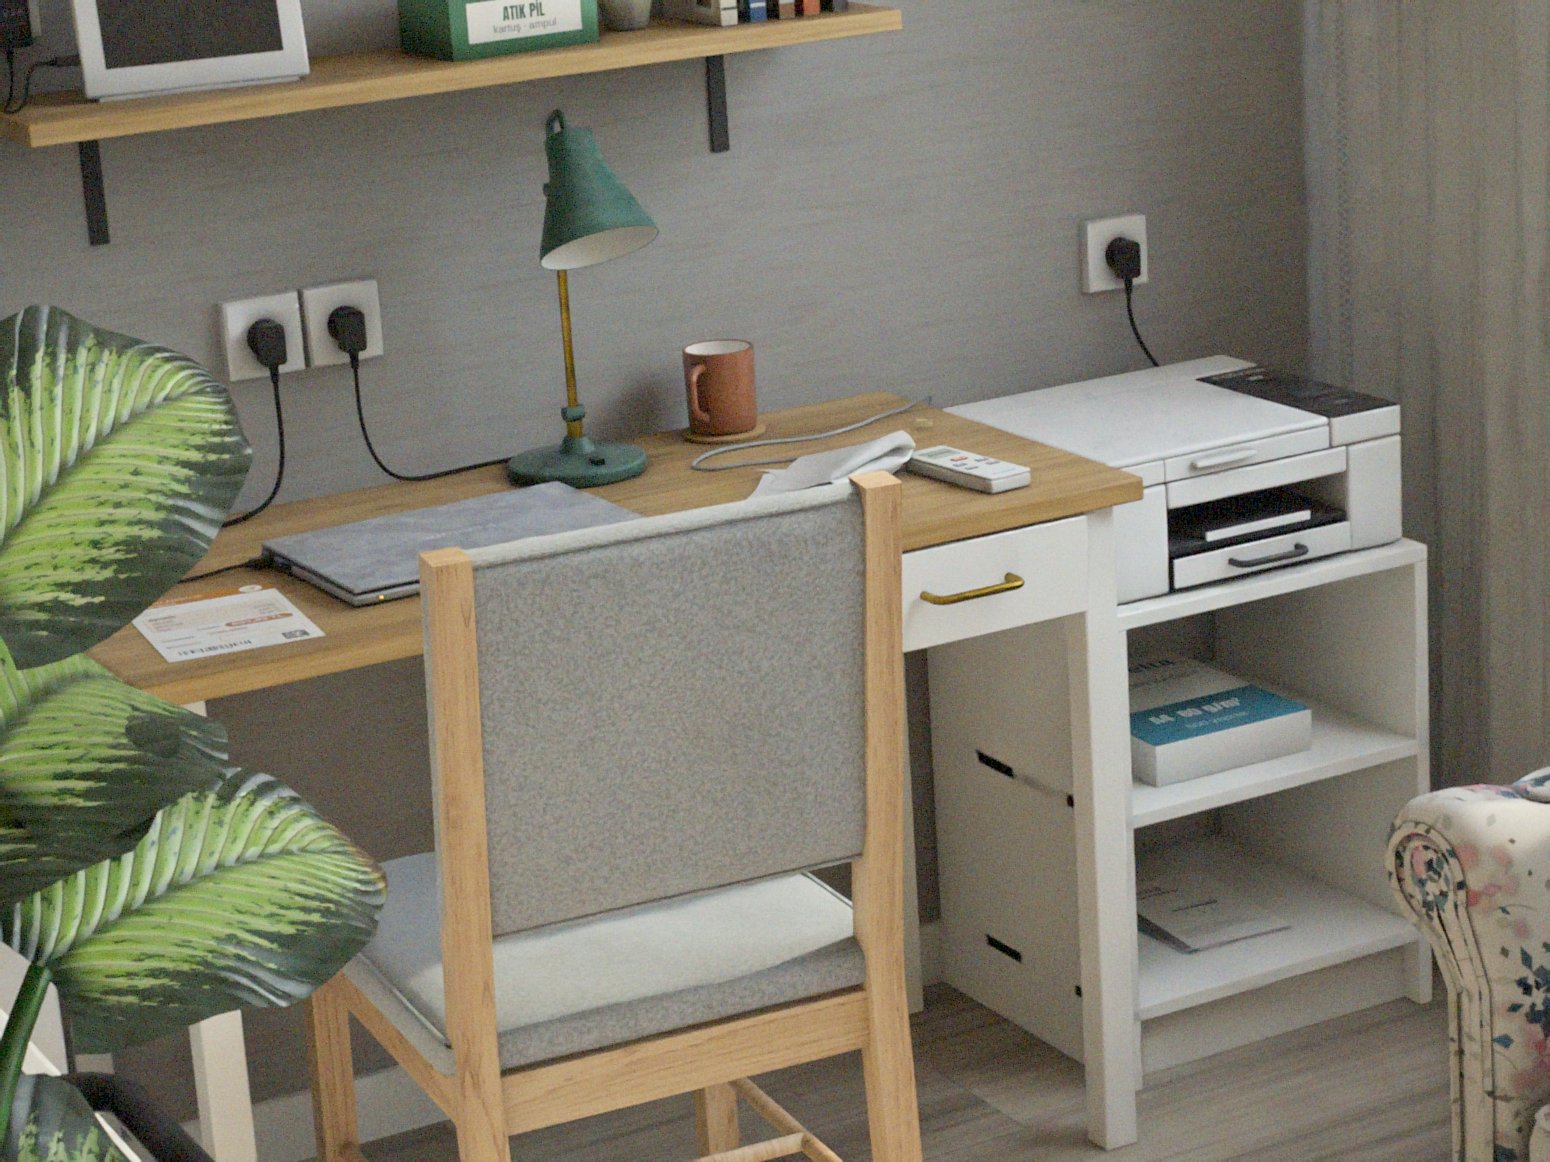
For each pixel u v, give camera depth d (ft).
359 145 12.120
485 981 9.757
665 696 9.701
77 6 11.201
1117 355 13.855
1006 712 13.188
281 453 12.090
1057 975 13.224
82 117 10.931
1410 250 13.525
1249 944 13.357
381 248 12.243
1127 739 12.553
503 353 12.558
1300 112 14.029
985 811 13.474
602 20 12.462
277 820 4.290
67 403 3.846
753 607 9.723
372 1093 12.899
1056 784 12.963
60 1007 12.104
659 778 9.799
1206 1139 12.503
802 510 9.719
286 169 12.010
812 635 9.844
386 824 12.741
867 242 13.189
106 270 11.780
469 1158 9.898
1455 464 13.578
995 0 13.230
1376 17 13.531
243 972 3.905
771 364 13.102
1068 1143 12.543
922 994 13.748
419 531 11.455
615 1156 12.678
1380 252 13.773
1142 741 12.916
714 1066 10.197
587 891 9.826
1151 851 14.370
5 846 3.586
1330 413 12.826
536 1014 9.979
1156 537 12.512
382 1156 12.803
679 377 12.926
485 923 9.693
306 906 4.114
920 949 13.958
